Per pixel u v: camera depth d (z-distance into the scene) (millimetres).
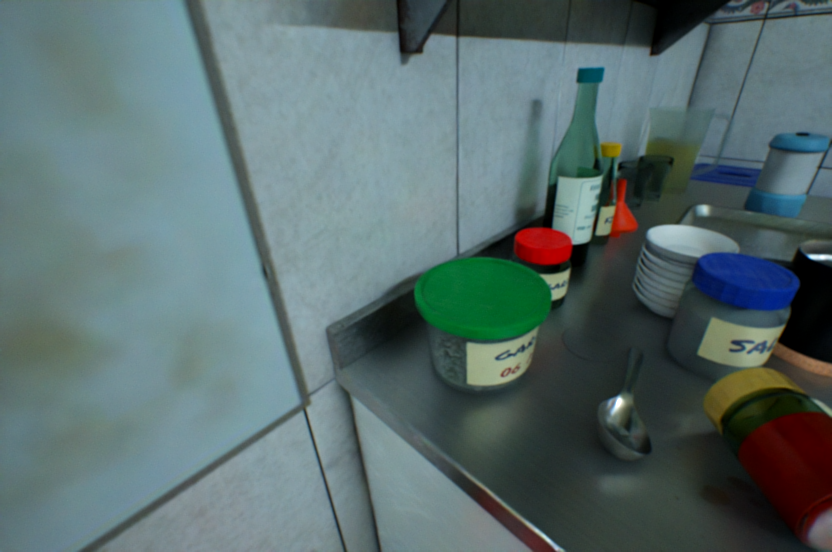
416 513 391
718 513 247
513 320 303
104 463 252
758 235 635
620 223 663
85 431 239
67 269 208
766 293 299
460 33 378
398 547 484
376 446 399
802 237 622
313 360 364
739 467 274
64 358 219
